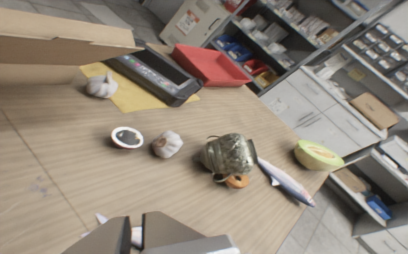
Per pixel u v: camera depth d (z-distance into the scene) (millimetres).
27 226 291
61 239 300
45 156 360
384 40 2185
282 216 566
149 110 567
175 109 627
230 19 2454
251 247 453
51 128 397
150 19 3296
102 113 480
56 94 450
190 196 458
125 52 373
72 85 487
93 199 355
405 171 2042
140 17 3155
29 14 253
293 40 2580
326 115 2181
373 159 2450
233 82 884
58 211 319
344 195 2701
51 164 357
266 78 2669
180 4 3237
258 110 920
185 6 2658
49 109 419
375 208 2224
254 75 2592
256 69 2724
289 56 2641
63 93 461
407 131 2271
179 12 2715
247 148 481
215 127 673
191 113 655
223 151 479
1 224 279
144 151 472
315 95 2186
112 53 370
